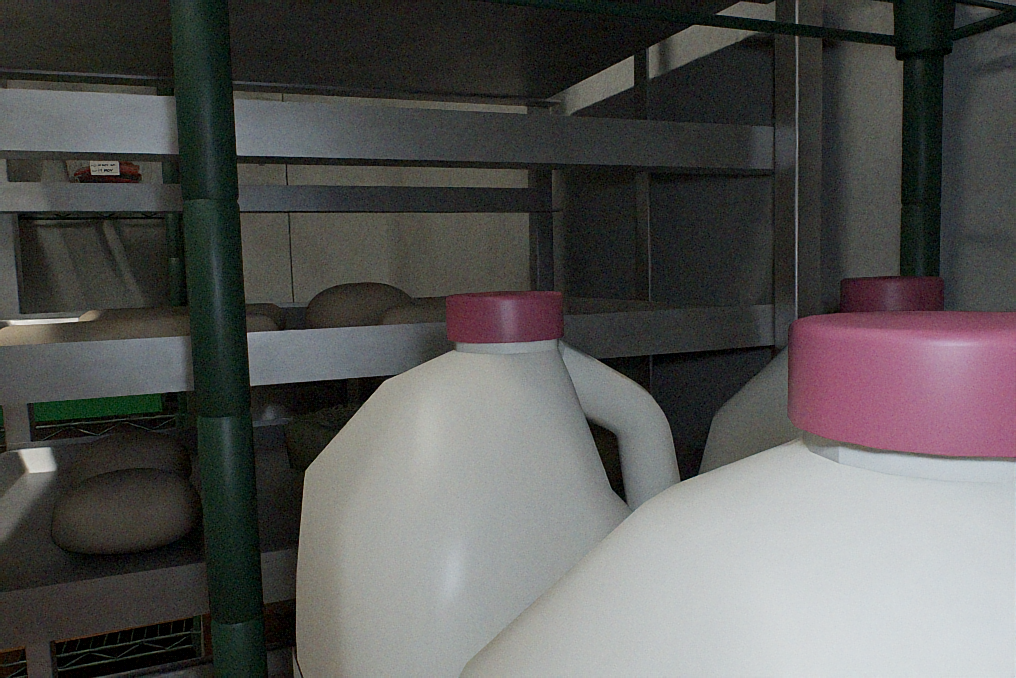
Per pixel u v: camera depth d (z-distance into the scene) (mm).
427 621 213
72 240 1837
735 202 746
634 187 915
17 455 827
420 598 214
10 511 689
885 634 84
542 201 1047
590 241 1025
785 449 127
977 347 97
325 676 247
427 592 214
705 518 114
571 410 259
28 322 823
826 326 112
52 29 663
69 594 450
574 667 111
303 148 480
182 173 353
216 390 357
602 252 997
